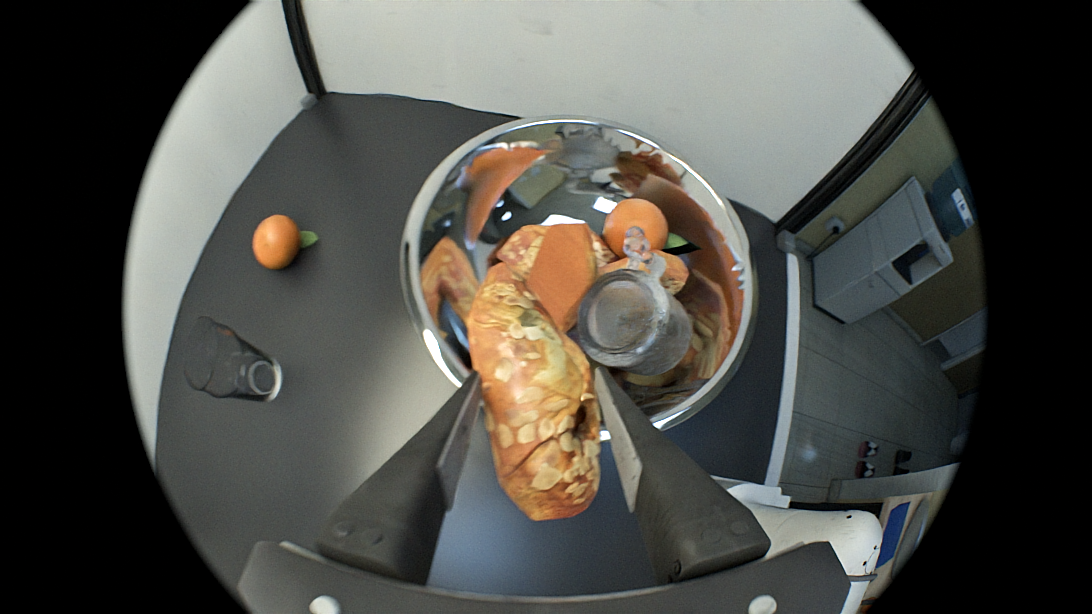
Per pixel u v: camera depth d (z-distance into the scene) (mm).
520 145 403
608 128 408
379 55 452
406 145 501
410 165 487
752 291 347
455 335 321
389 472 79
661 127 479
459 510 339
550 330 198
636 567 335
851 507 590
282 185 450
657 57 364
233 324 360
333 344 381
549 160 435
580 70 425
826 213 1283
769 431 414
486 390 156
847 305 1306
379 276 420
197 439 279
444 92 527
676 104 429
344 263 419
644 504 85
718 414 415
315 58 445
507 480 145
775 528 210
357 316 398
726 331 348
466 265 396
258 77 337
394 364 386
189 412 289
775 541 196
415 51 437
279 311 382
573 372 172
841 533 136
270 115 438
